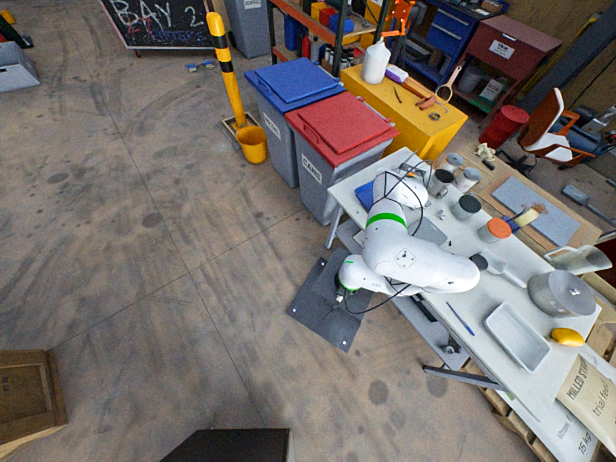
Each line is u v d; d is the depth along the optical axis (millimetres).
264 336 1523
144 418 1263
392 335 1606
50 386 1221
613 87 2345
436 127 1398
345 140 1223
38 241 1689
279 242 1879
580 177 2686
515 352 876
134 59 2990
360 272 898
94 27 3294
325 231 1975
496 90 2836
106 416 1251
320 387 1413
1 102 2362
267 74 1471
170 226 1854
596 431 1174
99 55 2957
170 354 1422
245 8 2795
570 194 2515
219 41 1756
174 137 2357
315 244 1903
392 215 603
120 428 1233
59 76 2665
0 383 1056
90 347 1399
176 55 3139
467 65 3181
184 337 1475
